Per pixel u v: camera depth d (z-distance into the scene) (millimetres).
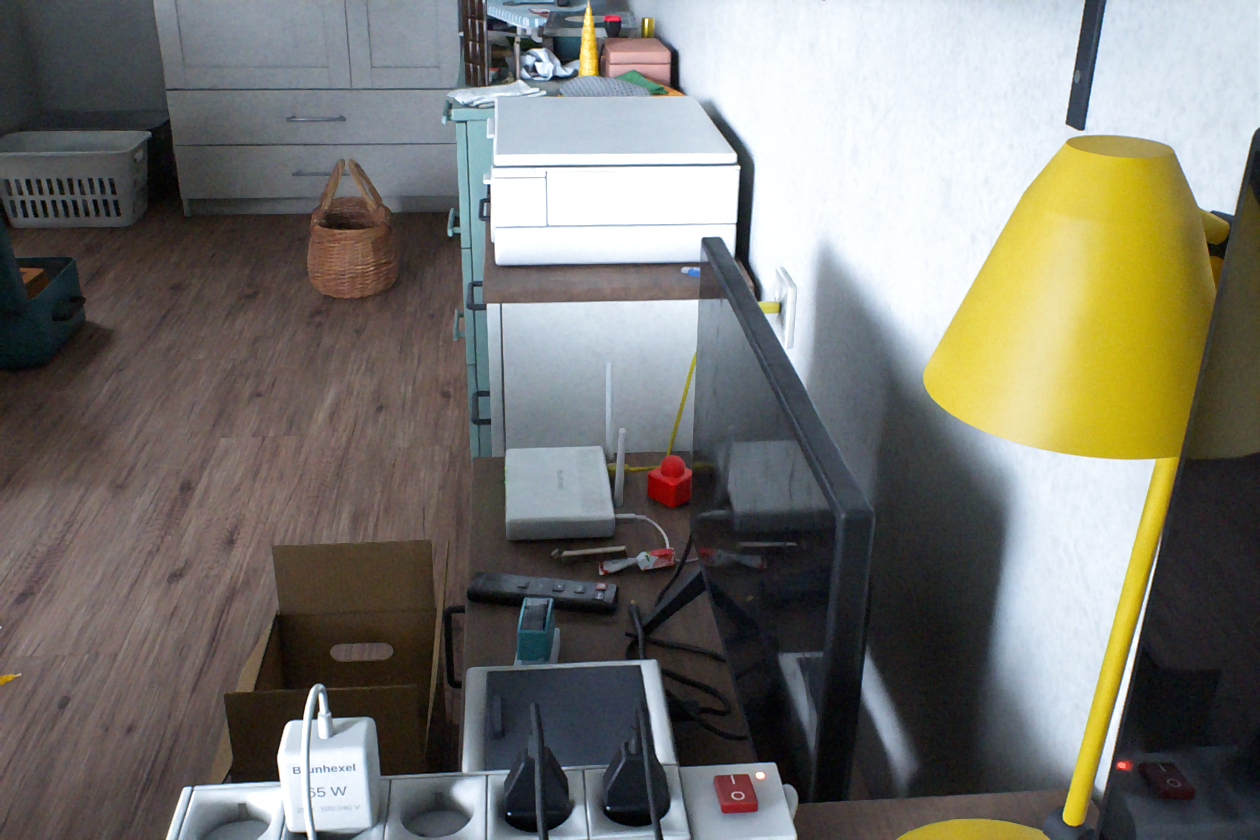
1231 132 576
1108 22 692
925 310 1013
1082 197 423
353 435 2804
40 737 1856
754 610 989
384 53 4198
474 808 646
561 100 1982
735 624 1078
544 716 1098
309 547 1763
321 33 4153
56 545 2356
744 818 646
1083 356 423
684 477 1538
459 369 3159
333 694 1467
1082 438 425
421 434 2813
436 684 1477
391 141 4316
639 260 1714
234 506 2501
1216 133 589
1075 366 424
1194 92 607
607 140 1723
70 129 4428
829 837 684
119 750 1832
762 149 1651
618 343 1671
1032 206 439
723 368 1104
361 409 2931
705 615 1332
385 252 3602
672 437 1654
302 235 4198
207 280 3763
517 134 1751
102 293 3646
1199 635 407
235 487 2574
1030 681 822
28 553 2329
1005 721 866
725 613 1129
